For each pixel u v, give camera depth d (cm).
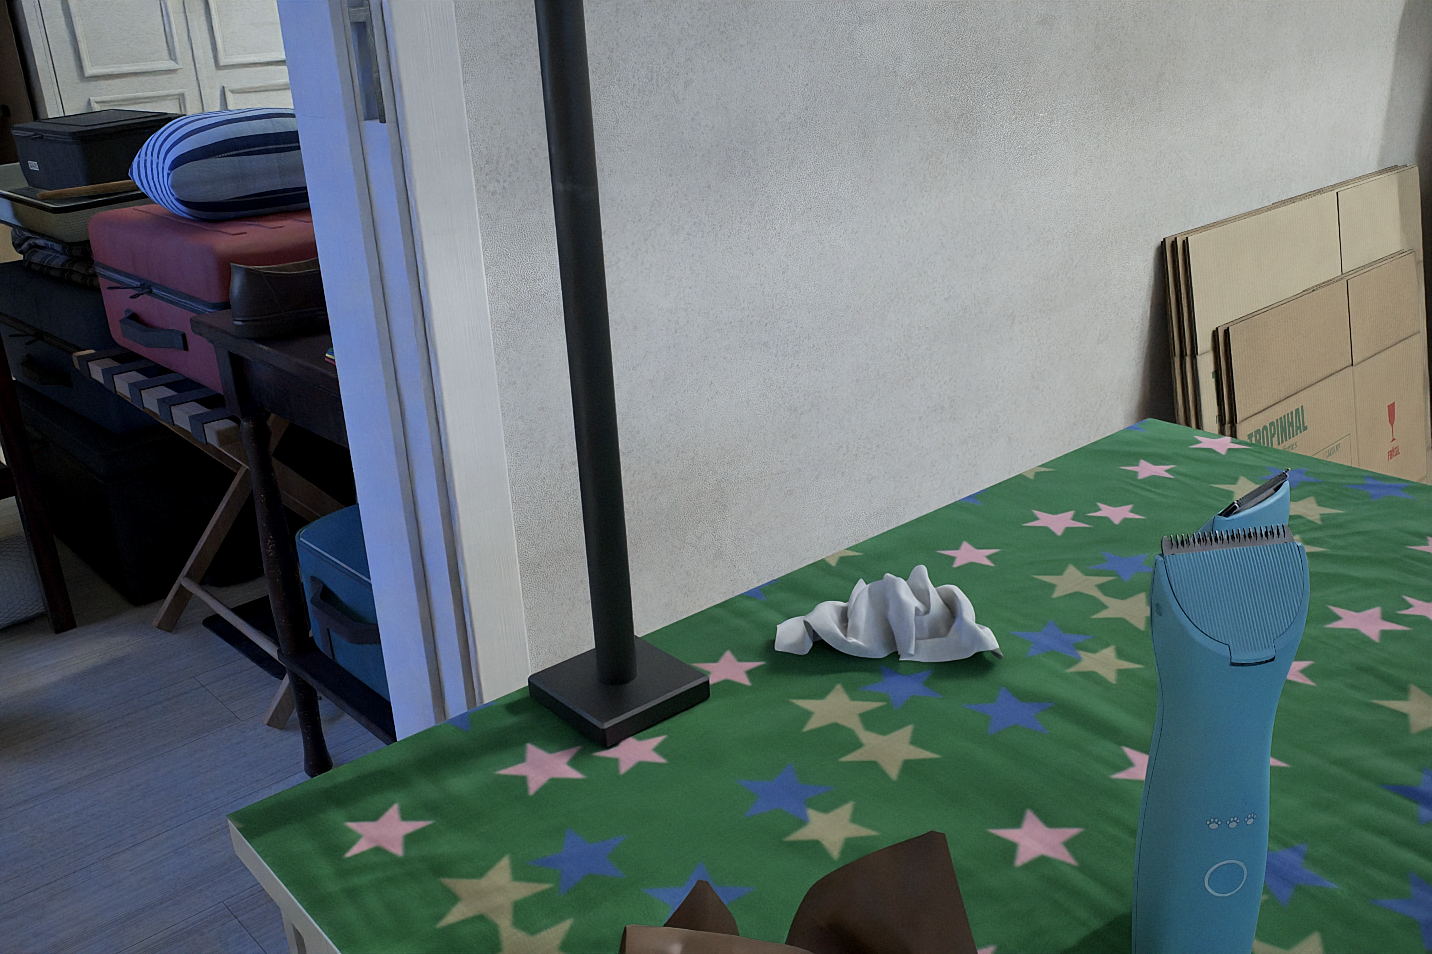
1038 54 144.0
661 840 48.2
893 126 130.6
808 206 125.1
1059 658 59.4
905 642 59.2
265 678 205.2
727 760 53.0
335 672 165.2
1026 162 147.3
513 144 101.1
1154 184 167.3
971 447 153.5
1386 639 59.5
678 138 112.2
